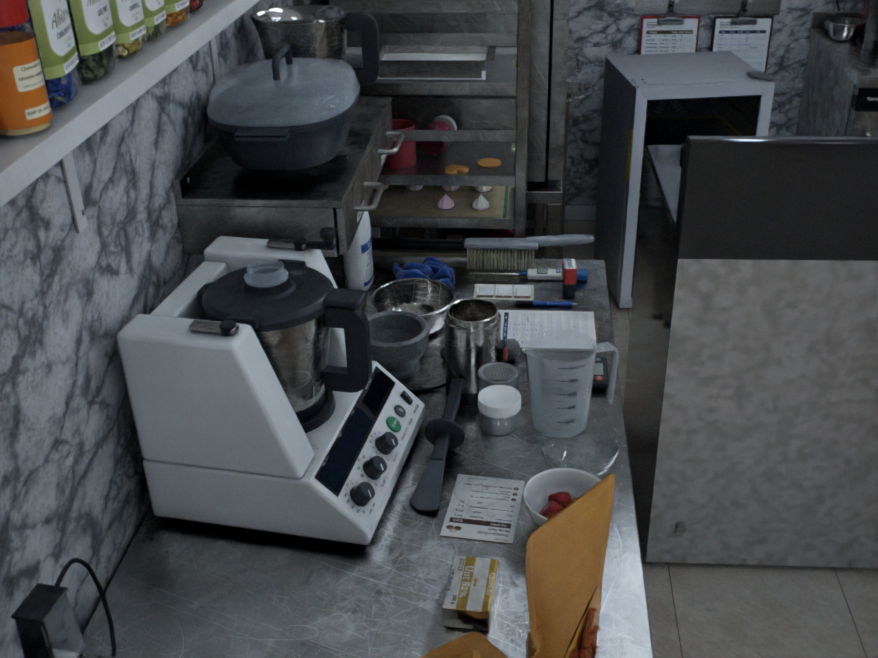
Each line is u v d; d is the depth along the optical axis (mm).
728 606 2411
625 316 3703
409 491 1500
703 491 2400
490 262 2166
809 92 3859
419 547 1390
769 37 3856
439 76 2210
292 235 1584
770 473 2361
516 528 1422
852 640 2310
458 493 1492
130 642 1247
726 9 3843
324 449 1404
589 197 4283
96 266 1294
